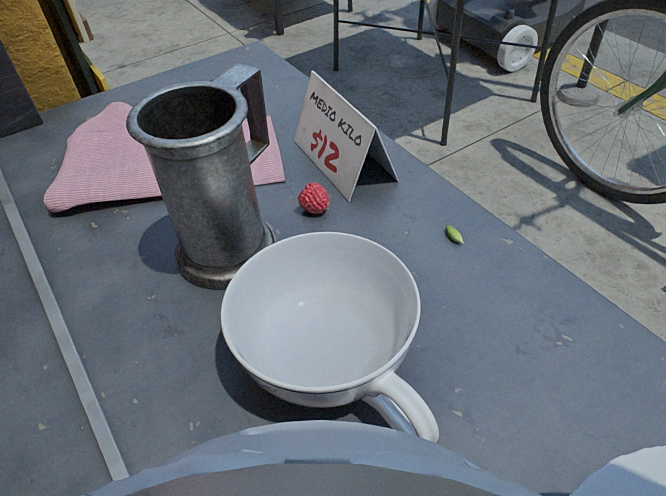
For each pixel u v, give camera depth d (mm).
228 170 284
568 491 247
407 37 2776
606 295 1602
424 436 234
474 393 282
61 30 600
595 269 1672
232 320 275
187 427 275
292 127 455
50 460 266
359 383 238
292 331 304
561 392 281
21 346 313
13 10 431
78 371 295
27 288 343
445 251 352
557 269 338
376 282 306
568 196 1905
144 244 366
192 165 271
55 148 447
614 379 285
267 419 277
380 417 275
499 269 340
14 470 263
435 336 307
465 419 273
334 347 296
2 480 260
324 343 298
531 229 1800
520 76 2473
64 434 275
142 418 279
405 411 235
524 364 293
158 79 519
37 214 391
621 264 1682
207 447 80
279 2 2724
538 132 2172
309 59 2654
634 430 266
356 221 374
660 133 2138
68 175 393
